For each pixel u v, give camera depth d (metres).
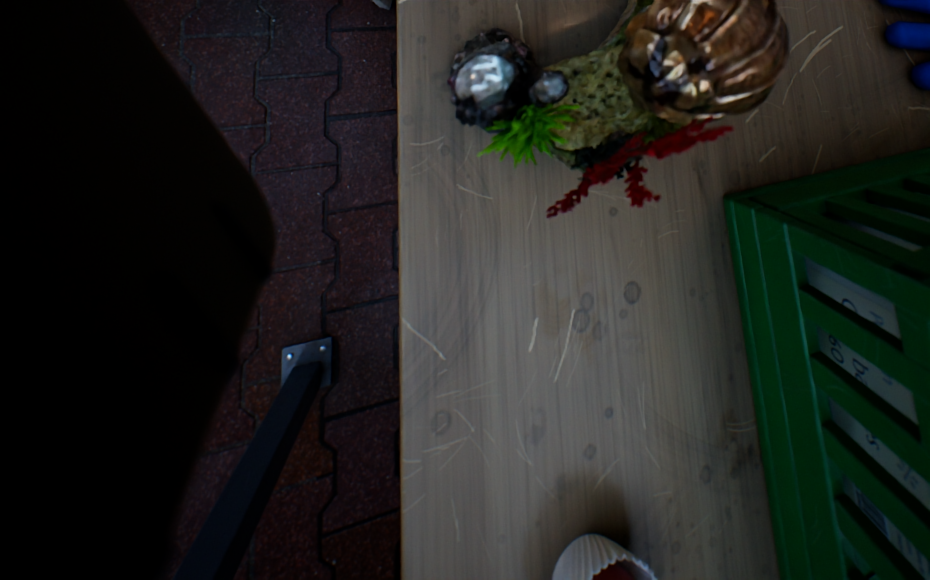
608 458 0.199
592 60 0.190
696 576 0.201
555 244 0.209
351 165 0.929
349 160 0.929
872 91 0.282
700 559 0.203
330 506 0.821
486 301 0.196
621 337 0.210
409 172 0.196
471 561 0.178
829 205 0.215
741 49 0.139
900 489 0.151
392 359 0.889
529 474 0.189
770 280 0.203
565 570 0.179
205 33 0.895
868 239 0.170
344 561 0.813
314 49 0.946
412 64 0.204
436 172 0.199
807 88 0.268
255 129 0.890
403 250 0.190
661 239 0.224
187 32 0.886
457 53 0.203
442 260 0.194
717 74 0.137
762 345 0.211
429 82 0.205
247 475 0.608
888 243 0.165
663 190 0.229
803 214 0.201
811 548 0.188
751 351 0.220
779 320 0.198
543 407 0.195
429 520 0.176
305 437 0.828
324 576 0.801
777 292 0.199
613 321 0.210
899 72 0.292
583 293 0.209
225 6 0.913
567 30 0.229
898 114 0.285
